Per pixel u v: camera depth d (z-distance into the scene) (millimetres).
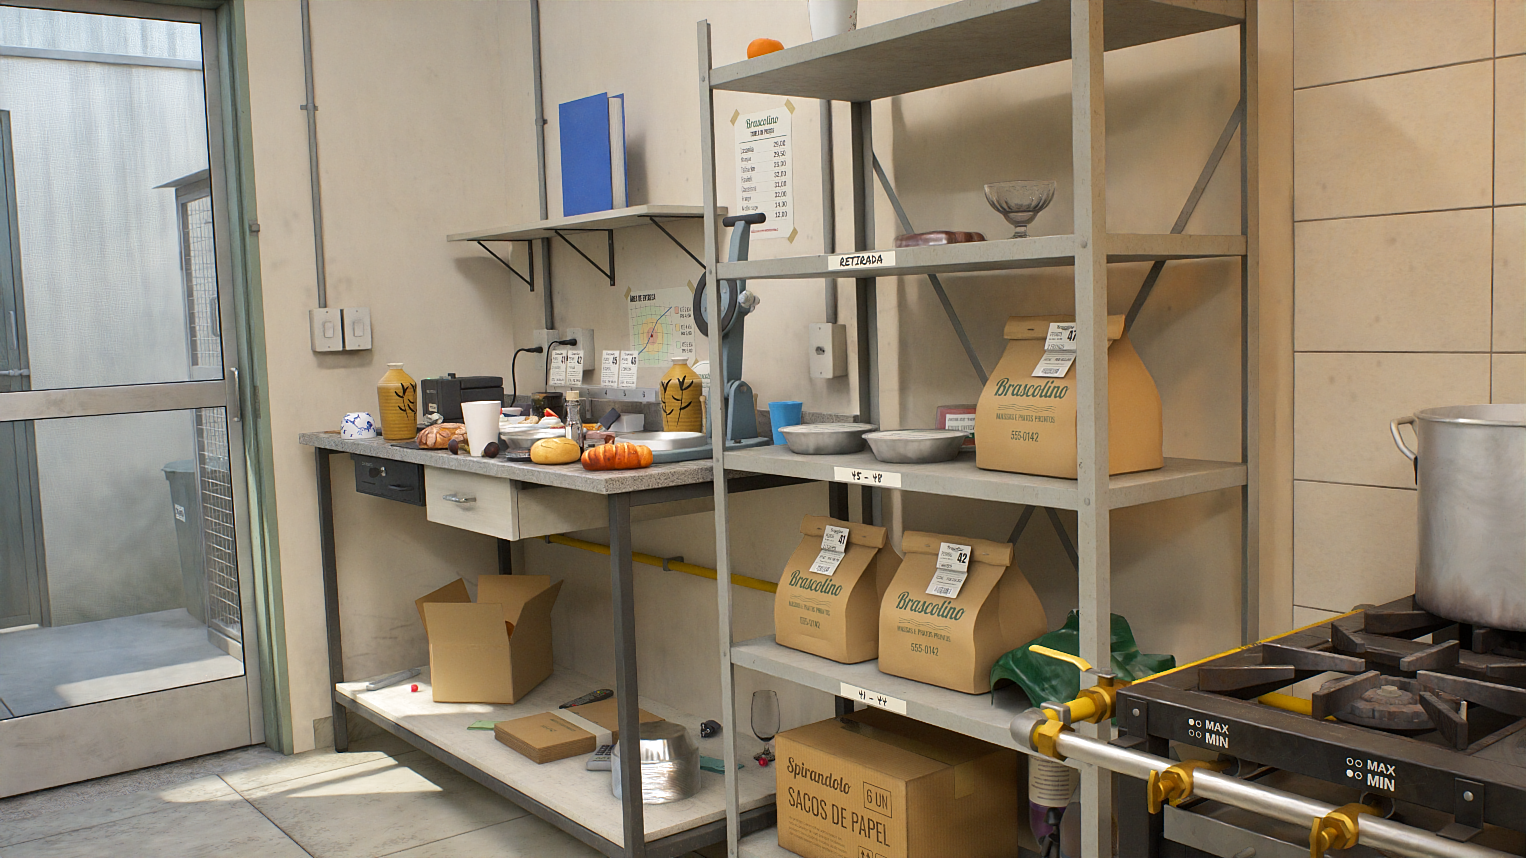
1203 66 2176
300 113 3684
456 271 3993
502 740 3161
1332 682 1444
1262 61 2093
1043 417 2002
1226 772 1371
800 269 2291
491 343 4076
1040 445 2008
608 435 2908
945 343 2685
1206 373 2220
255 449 3694
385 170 3842
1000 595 2240
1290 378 2102
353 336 3764
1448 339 1895
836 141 2888
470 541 4067
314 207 3702
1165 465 2095
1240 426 2179
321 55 3710
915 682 2266
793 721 3177
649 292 3504
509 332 4111
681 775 2754
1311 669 1468
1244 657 1548
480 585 3810
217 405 3711
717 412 2510
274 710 3763
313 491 3762
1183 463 2112
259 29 3603
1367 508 2012
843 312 2917
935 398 2719
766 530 3198
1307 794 1520
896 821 2302
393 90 3843
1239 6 1991
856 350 2894
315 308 3739
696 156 3294
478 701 3489
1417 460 1648
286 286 3686
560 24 3748
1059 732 1449
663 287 3454
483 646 3471
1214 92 2164
